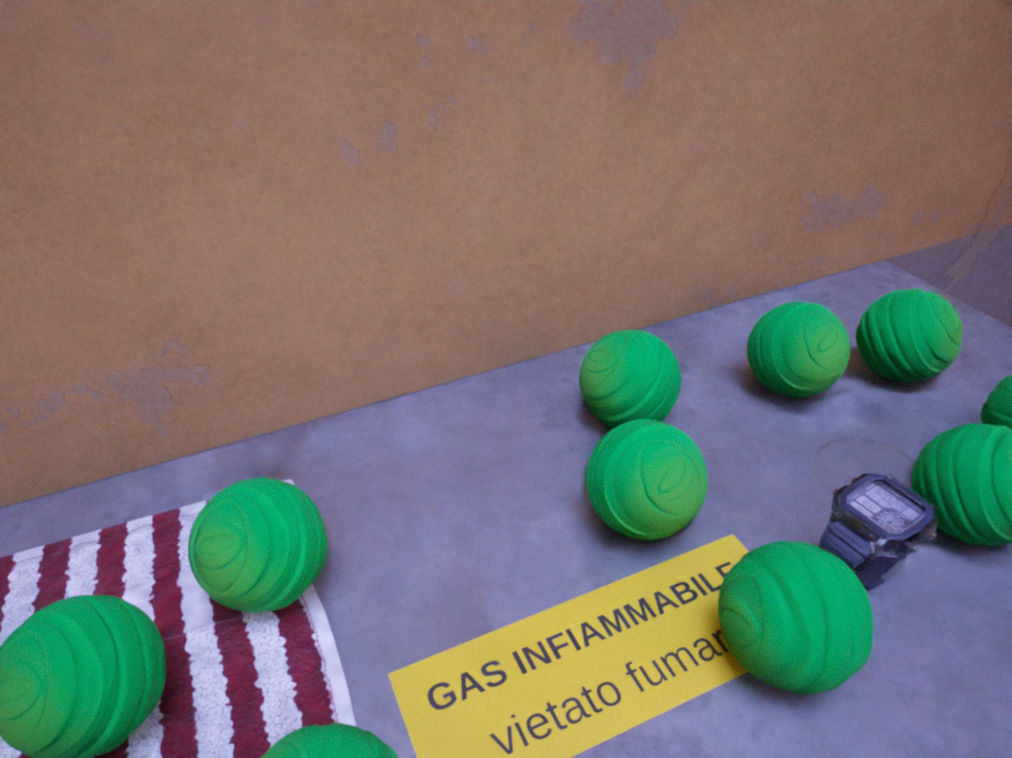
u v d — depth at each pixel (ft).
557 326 1.775
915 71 1.809
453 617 1.208
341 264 1.447
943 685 1.098
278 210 1.336
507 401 1.662
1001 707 1.069
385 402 1.667
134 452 1.483
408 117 1.343
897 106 1.849
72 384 1.353
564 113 1.471
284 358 1.509
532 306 1.708
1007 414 1.385
